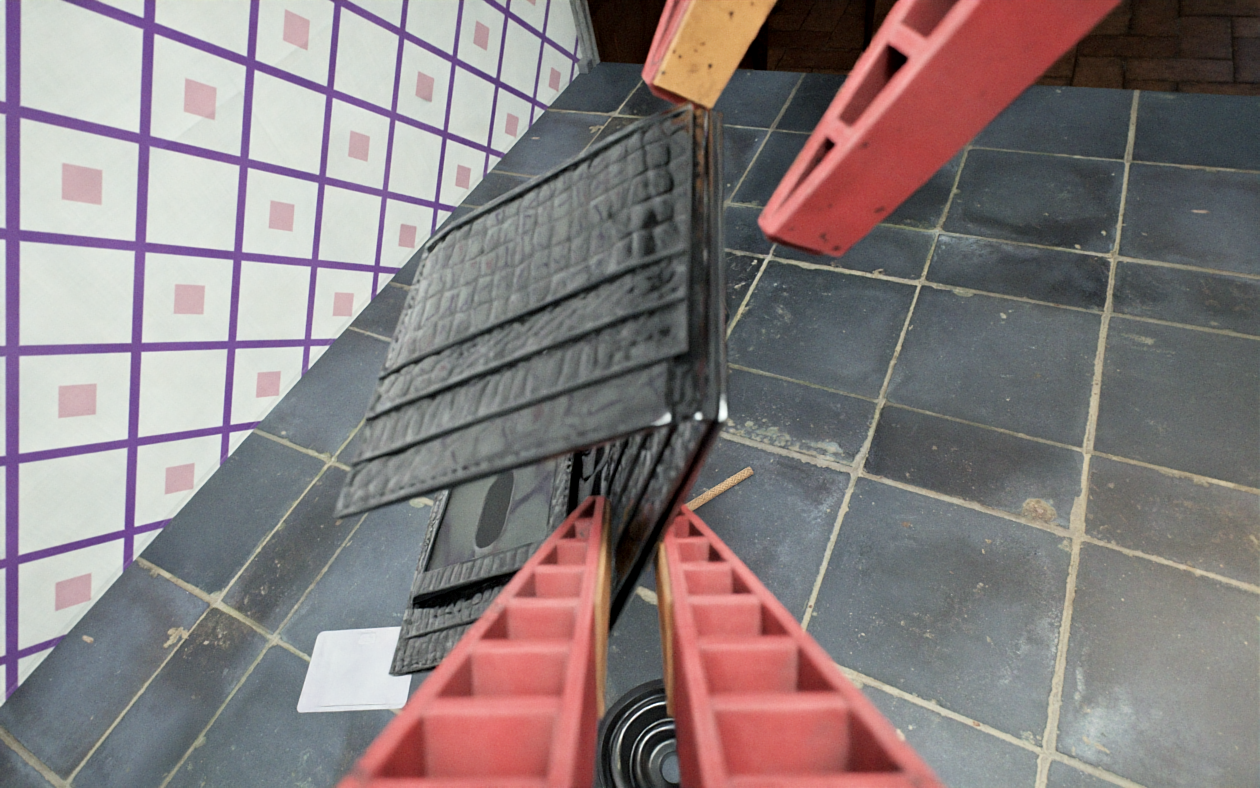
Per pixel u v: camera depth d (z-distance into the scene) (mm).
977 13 86
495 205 169
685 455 111
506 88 957
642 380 108
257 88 649
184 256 628
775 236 114
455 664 88
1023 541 510
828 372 640
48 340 551
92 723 561
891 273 702
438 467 126
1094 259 663
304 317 759
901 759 68
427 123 846
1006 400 586
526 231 153
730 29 144
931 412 593
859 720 76
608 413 109
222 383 693
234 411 712
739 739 79
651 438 144
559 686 93
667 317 113
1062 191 729
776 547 543
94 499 612
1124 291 633
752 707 78
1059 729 433
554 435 113
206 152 622
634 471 156
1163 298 620
